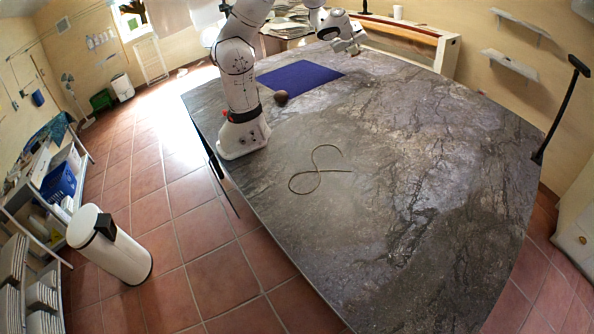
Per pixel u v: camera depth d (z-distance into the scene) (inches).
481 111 33.79
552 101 36.17
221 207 64.82
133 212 66.34
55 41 89.07
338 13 33.51
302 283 47.01
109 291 45.48
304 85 45.31
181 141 91.73
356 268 19.26
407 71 46.82
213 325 40.91
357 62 52.10
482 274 15.78
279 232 23.02
